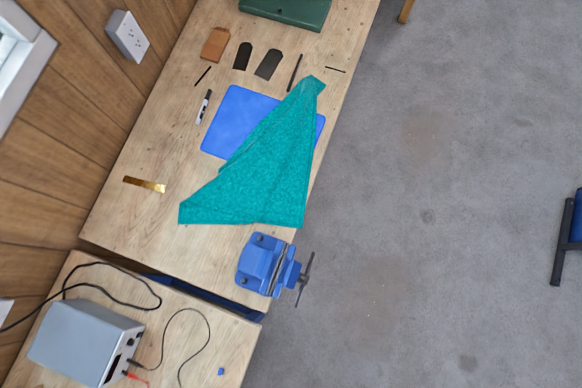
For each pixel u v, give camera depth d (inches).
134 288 37.52
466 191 74.37
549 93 79.12
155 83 43.90
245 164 39.54
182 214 39.19
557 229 71.45
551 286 68.74
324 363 67.20
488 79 80.75
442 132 78.01
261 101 42.43
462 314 68.23
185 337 36.00
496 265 70.25
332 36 44.33
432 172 75.79
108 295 37.20
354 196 75.28
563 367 65.05
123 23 33.09
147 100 43.29
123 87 38.54
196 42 45.10
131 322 35.23
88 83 33.51
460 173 75.43
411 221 73.32
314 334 68.61
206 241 38.45
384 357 66.96
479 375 65.39
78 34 30.56
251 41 44.74
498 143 76.72
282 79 43.12
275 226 38.50
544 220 72.03
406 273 70.70
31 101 28.35
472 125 78.08
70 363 31.24
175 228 38.99
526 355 65.86
